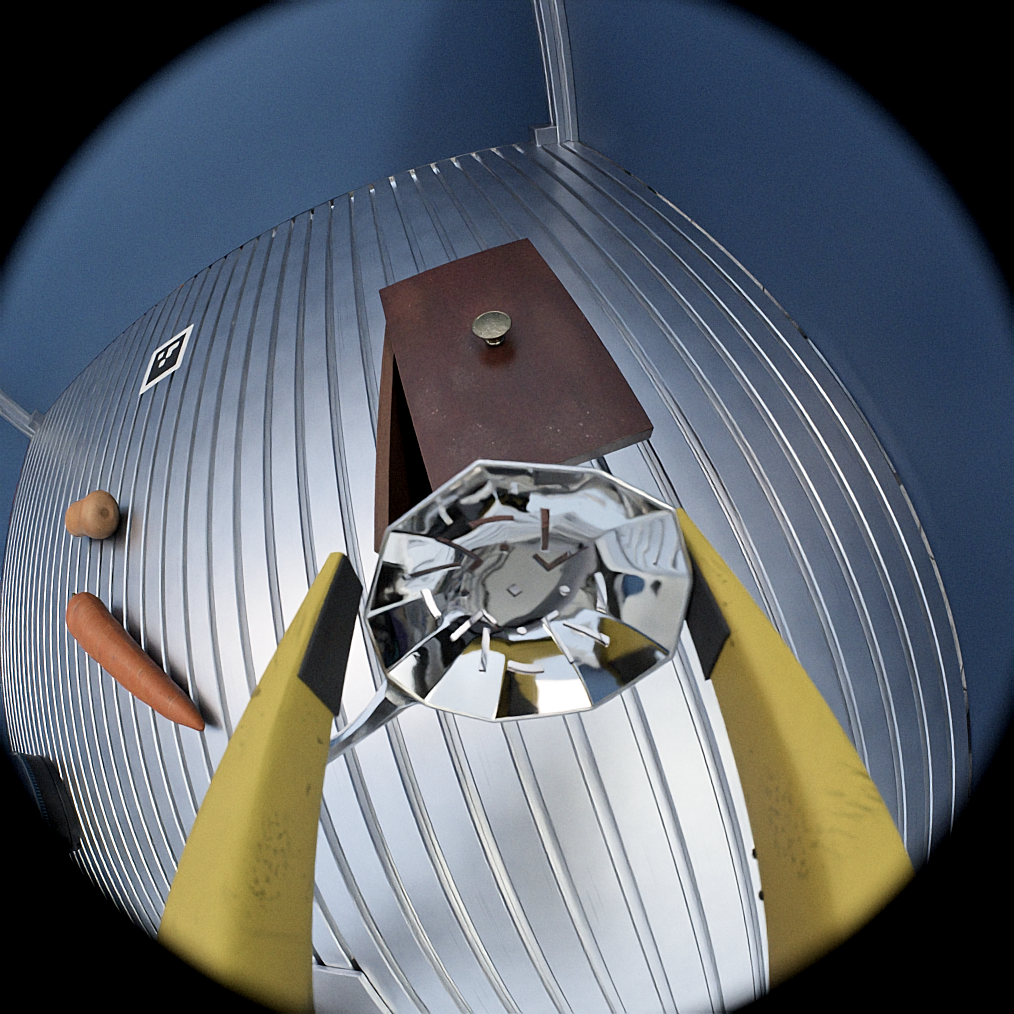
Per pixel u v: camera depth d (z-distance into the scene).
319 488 0.323
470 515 0.091
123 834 0.209
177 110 0.264
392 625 0.105
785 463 0.274
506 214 0.445
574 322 0.207
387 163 0.538
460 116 0.488
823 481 0.263
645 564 0.085
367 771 0.235
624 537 0.085
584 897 0.182
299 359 0.401
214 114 0.314
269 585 0.298
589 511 0.085
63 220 0.278
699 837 0.187
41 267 0.312
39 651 0.316
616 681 0.094
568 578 0.100
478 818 0.225
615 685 0.094
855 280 0.221
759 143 0.228
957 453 0.173
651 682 0.235
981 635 0.153
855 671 0.207
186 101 0.259
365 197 0.539
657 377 0.323
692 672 0.233
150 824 0.216
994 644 0.134
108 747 0.251
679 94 0.270
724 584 0.070
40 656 0.308
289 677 0.066
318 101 0.382
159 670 0.259
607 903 0.177
